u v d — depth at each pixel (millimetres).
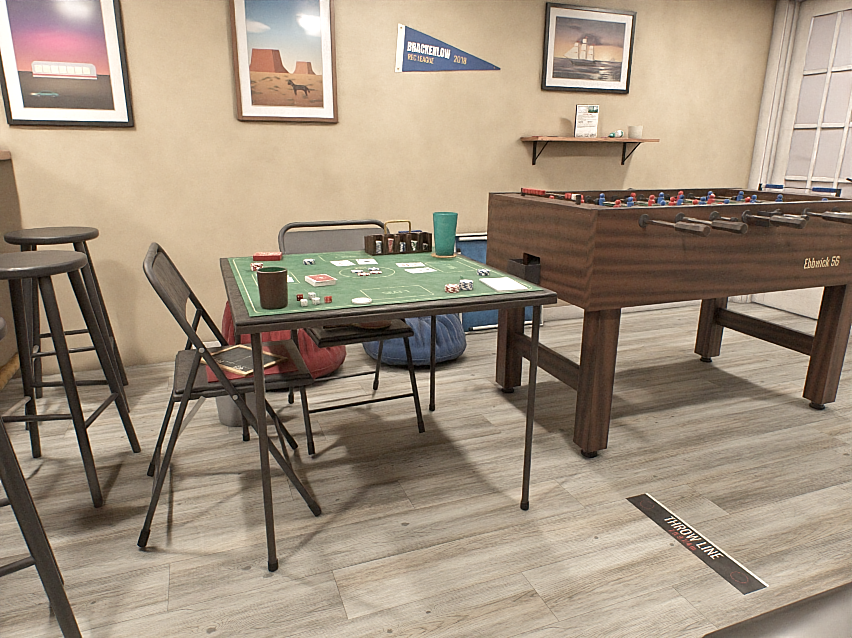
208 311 3102
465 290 1638
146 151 2806
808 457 2182
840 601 52
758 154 4120
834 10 3650
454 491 1947
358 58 3040
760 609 1457
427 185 3354
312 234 2326
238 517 1801
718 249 2072
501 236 2457
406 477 2028
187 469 2067
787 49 3917
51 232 2360
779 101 4004
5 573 1141
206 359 1553
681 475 2054
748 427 2415
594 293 1928
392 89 3143
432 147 3306
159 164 2840
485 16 3220
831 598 53
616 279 1945
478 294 1594
